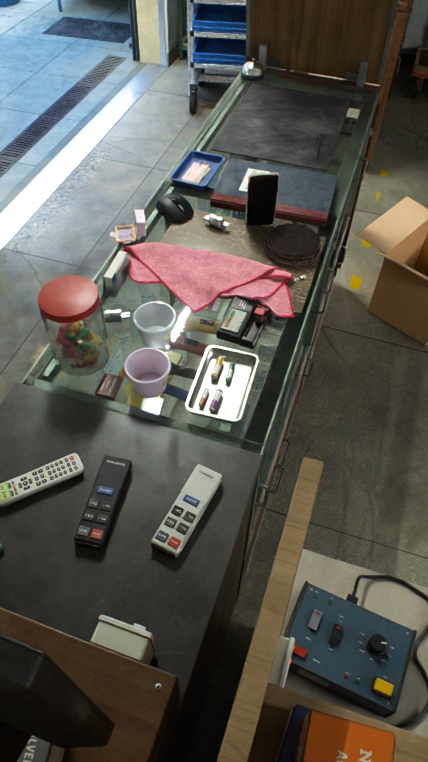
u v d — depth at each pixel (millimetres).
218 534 903
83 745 457
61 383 2249
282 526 1888
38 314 2486
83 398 1079
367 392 2243
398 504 1942
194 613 826
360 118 1781
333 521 1901
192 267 1284
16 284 2605
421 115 3690
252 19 1856
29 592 840
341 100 1829
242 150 1620
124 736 641
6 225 2877
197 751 1481
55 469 951
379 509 1930
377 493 1968
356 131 1728
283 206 1420
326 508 1930
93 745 464
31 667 269
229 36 3294
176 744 959
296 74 1953
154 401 1271
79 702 358
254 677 374
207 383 1090
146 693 670
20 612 822
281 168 1530
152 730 646
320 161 1591
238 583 1509
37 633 711
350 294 2594
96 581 853
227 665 1617
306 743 442
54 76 3973
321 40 1843
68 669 685
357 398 2224
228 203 1430
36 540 891
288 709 535
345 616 883
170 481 961
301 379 1882
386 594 964
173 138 3439
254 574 1785
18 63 4113
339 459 2051
